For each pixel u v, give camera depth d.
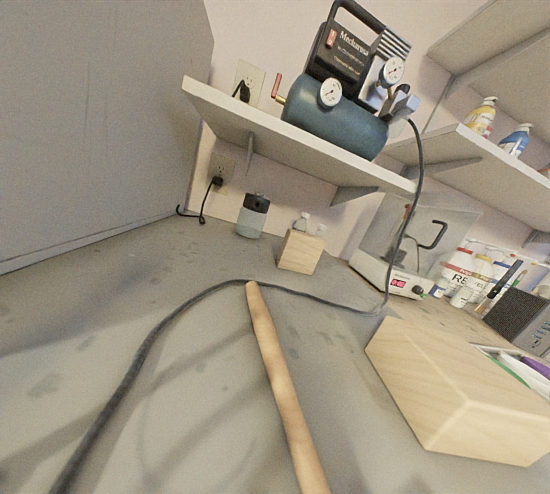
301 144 0.297
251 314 0.174
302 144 0.295
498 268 0.707
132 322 0.137
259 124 0.274
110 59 0.172
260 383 0.126
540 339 0.395
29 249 0.151
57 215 0.166
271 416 0.110
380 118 0.382
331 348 0.182
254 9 0.413
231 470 0.084
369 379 0.161
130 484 0.072
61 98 0.143
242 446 0.093
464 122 0.442
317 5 0.427
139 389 0.101
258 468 0.087
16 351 0.099
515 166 0.396
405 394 0.141
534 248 0.836
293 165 0.495
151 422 0.090
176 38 0.258
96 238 0.219
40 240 0.158
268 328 0.152
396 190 0.376
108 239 0.236
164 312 0.156
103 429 0.081
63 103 0.145
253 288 0.206
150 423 0.090
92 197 0.197
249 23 0.420
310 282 0.324
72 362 0.102
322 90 0.308
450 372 0.126
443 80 0.525
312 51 0.322
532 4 0.331
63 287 0.146
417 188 0.351
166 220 0.381
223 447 0.090
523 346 0.410
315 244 0.333
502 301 0.493
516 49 0.394
